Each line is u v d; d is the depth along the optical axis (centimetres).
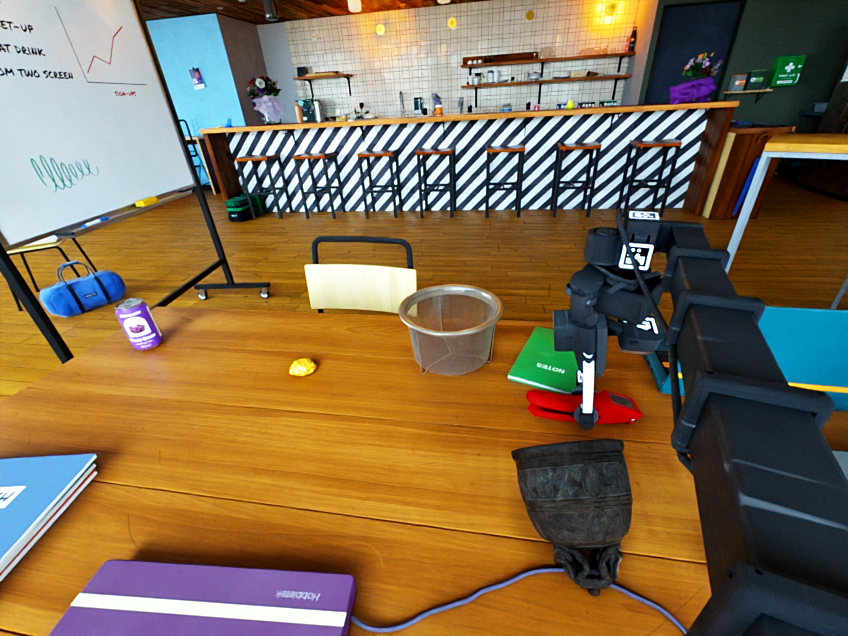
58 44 160.7
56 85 159.5
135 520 54.9
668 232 45.2
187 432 69.5
